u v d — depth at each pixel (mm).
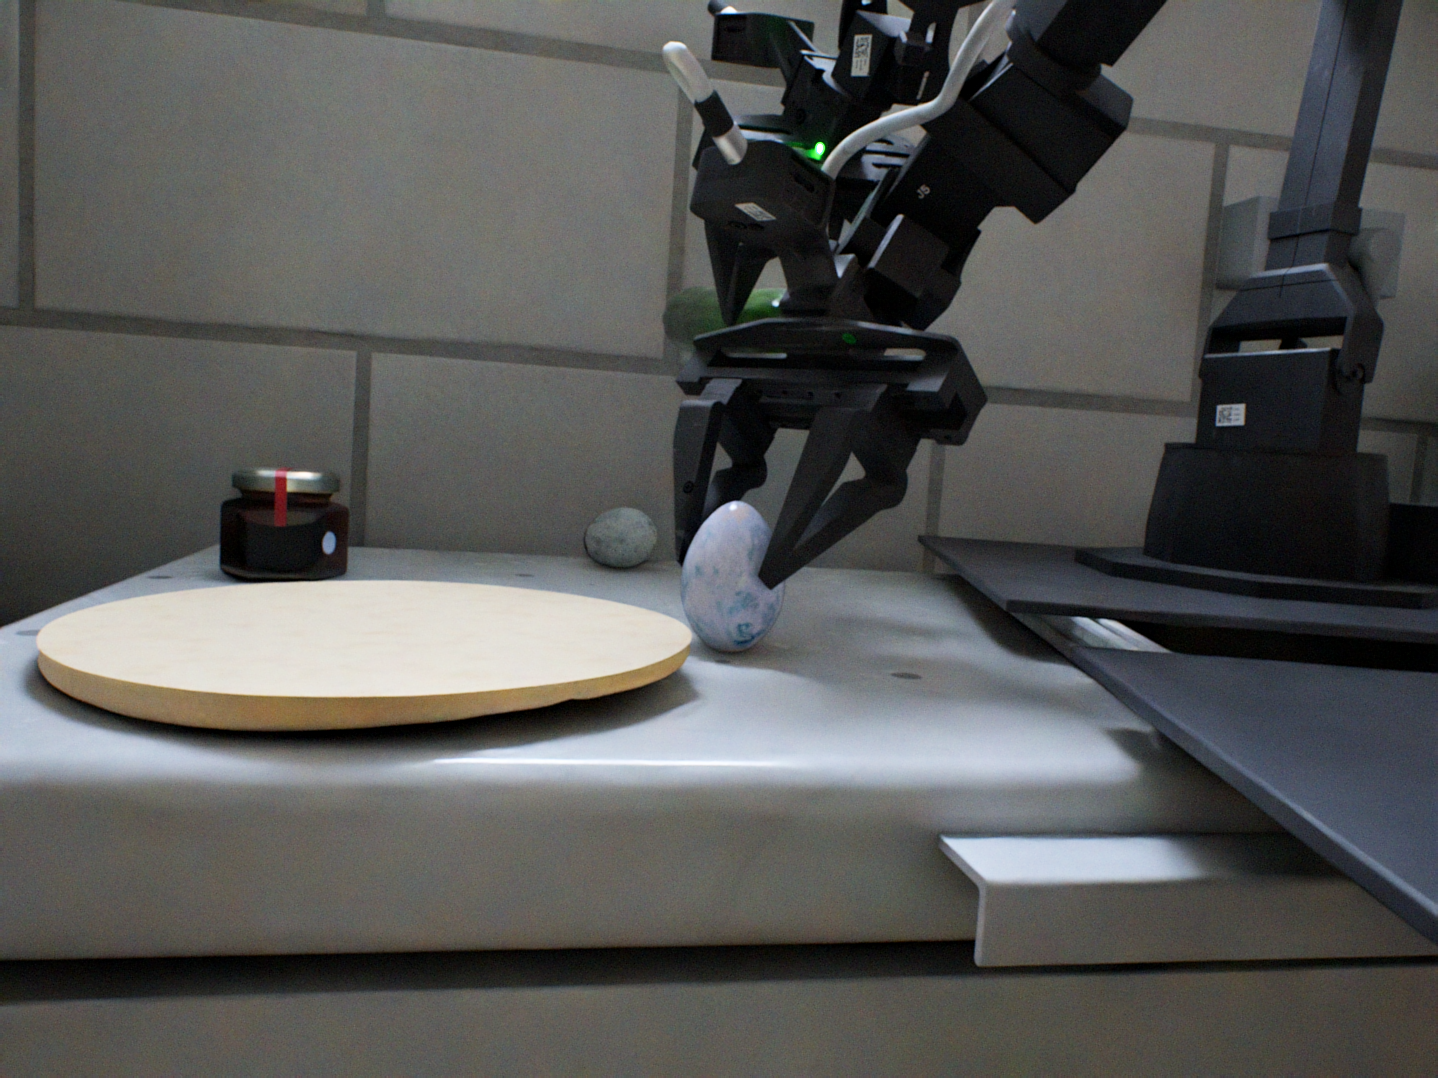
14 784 273
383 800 289
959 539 862
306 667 331
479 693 311
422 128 876
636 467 935
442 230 887
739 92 918
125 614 406
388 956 317
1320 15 676
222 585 561
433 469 905
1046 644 548
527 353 910
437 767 295
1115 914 292
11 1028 280
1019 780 325
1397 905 176
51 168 831
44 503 855
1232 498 631
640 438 933
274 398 877
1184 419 1024
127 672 315
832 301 479
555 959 322
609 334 920
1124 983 339
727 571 453
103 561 867
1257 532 620
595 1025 309
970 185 504
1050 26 444
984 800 321
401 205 879
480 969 313
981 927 286
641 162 910
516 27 881
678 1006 313
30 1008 281
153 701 302
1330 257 648
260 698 296
